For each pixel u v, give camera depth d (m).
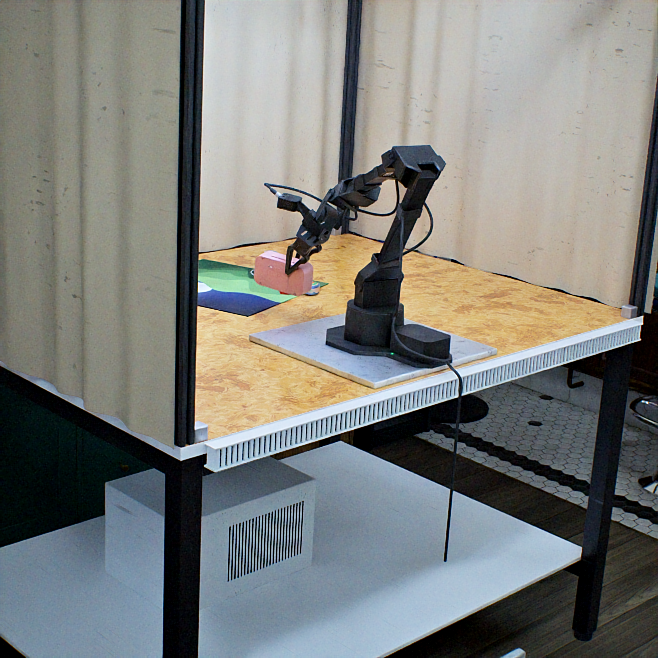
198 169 1.965
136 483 2.951
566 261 3.210
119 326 2.144
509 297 3.133
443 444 4.552
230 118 3.374
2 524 3.355
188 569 2.182
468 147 3.373
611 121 3.039
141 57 1.957
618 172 3.036
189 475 2.128
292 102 3.519
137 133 1.995
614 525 3.967
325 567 3.099
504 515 3.445
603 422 3.108
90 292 2.162
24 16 2.196
